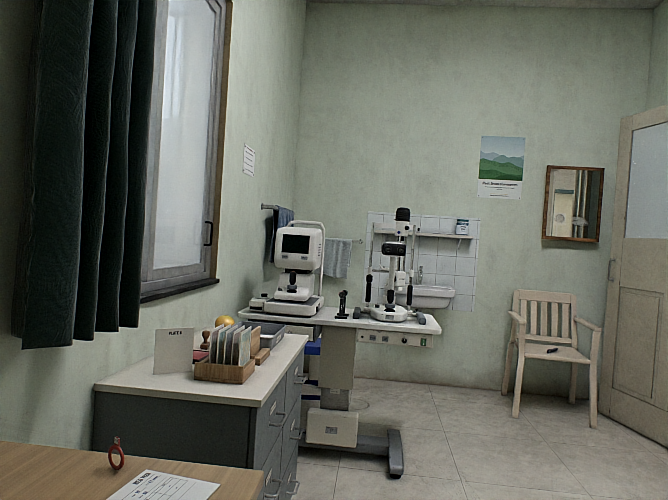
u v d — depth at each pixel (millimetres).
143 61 1085
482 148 3767
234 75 2213
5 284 927
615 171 3676
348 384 2440
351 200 3875
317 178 3899
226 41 2129
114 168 1017
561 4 3654
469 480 2312
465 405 3392
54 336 873
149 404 1234
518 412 3198
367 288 2655
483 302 3786
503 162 3753
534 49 3721
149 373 1351
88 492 670
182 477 724
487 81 3758
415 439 2751
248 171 2543
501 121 3753
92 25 938
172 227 1772
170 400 1228
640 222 3167
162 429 1231
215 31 2046
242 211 2490
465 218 3782
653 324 3006
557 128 3713
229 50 2128
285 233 2414
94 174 944
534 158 3733
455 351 3812
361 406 3233
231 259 2358
